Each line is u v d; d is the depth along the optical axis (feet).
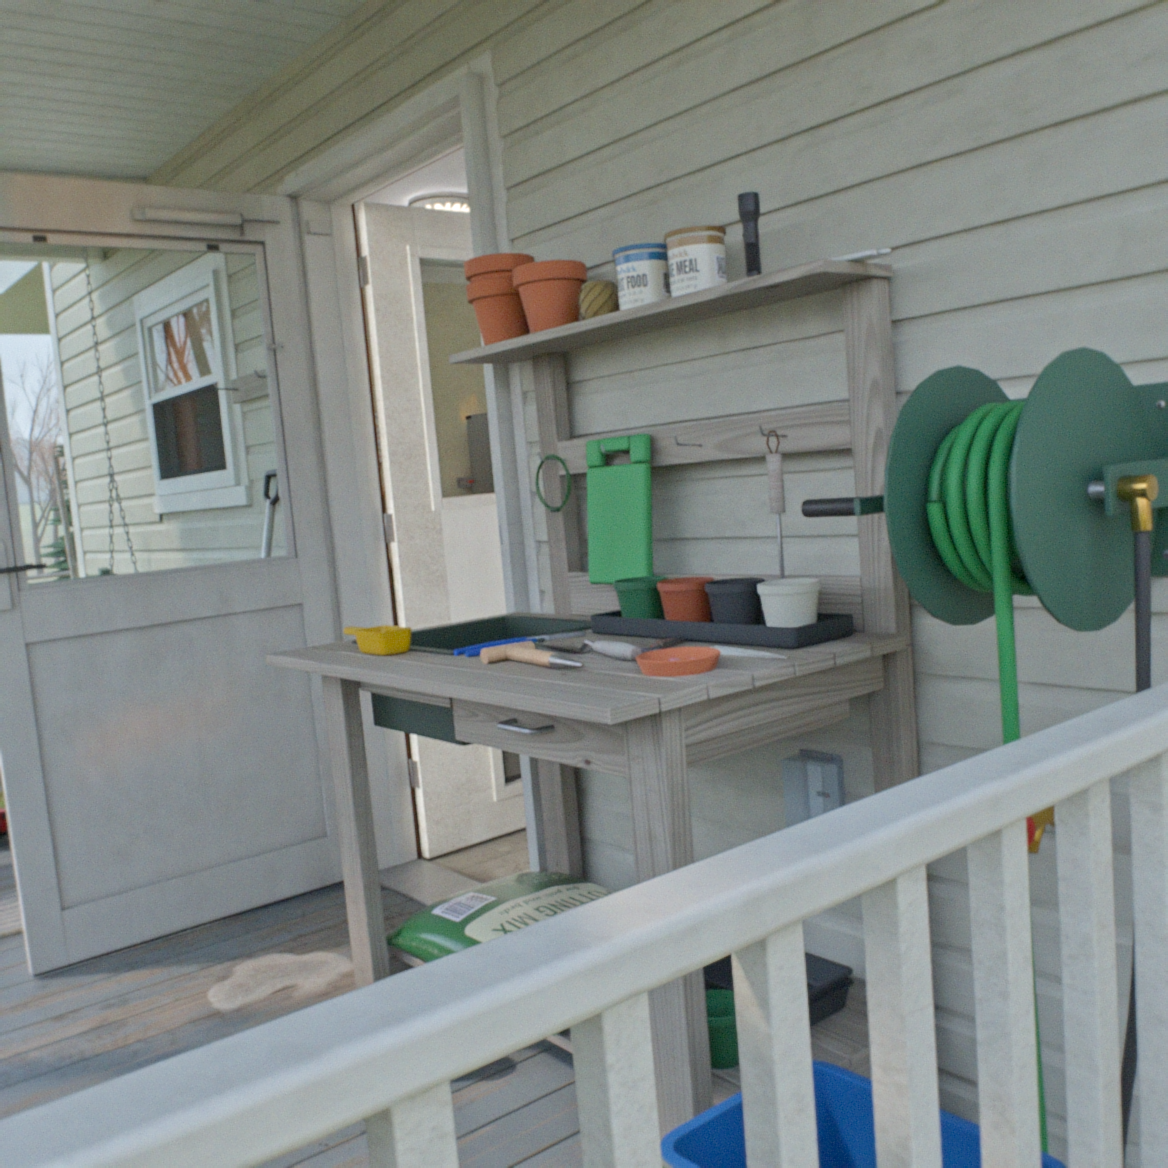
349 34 10.056
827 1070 4.525
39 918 9.605
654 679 5.323
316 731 11.191
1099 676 5.394
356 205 16.769
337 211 11.262
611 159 7.587
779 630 5.855
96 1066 7.979
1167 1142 3.523
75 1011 8.918
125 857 10.085
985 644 5.853
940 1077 6.430
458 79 8.530
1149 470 4.673
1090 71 5.069
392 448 11.540
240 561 10.692
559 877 7.911
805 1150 2.422
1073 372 4.528
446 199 16.454
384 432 11.504
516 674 5.802
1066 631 5.502
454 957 2.016
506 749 6.153
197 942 10.175
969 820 2.688
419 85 9.309
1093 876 3.158
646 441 7.223
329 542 11.363
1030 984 2.962
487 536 12.307
